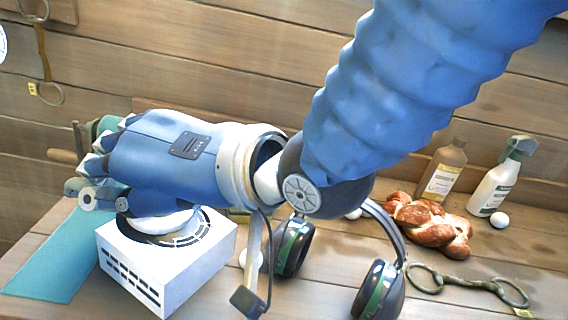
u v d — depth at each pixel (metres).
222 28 0.794
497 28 0.138
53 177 1.064
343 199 0.242
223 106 0.903
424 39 0.150
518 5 0.134
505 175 0.828
